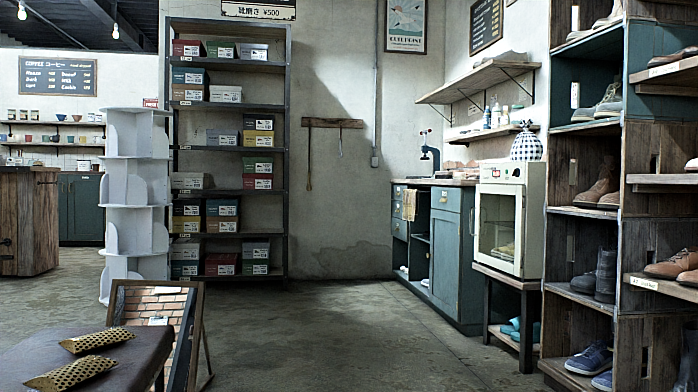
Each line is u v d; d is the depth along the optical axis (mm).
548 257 1908
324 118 3853
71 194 5354
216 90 3375
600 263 1600
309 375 1989
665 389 1534
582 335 1947
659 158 1503
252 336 2469
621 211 1489
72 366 924
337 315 2879
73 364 934
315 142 3865
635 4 1469
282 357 2186
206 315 2830
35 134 5670
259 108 3541
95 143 5629
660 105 1496
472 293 2506
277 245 3838
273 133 3449
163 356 1166
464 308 2501
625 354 1503
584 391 1643
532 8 2665
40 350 1086
